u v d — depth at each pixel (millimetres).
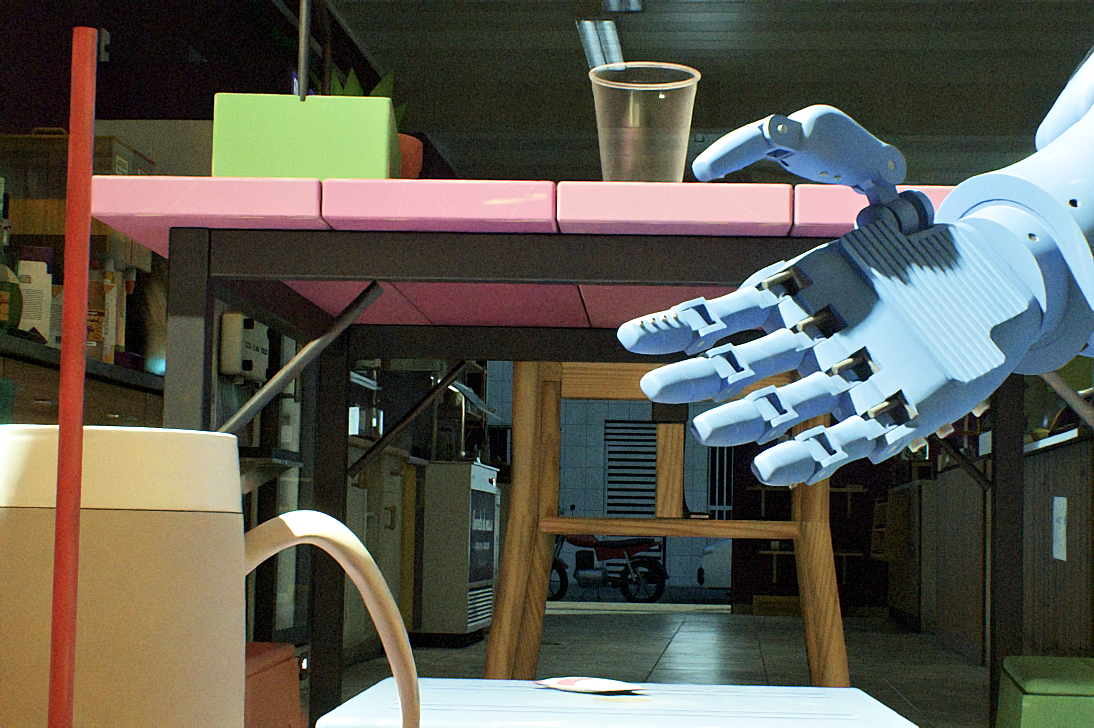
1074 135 823
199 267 1330
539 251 1322
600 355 1913
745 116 12149
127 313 5870
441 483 10221
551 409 2529
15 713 553
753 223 1275
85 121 520
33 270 4445
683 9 10512
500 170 15276
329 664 1903
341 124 1344
